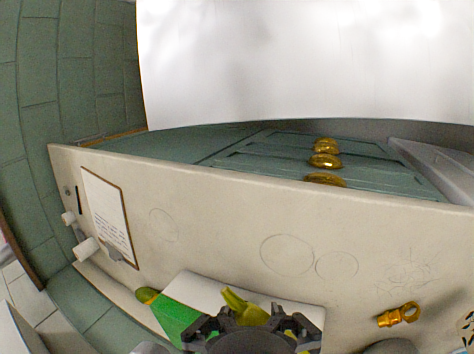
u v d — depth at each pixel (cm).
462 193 29.1
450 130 74.9
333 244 28.2
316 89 21.5
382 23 15.7
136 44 100.1
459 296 20.5
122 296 66.6
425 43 14.2
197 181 34.2
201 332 17.1
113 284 71.5
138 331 54.9
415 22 13.8
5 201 47.8
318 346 14.0
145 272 55.9
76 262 78.5
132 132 101.6
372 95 19.1
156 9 25.1
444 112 15.8
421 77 15.9
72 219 68.5
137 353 7.8
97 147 72.0
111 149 69.2
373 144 79.8
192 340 15.1
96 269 77.4
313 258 30.4
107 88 90.8
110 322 55.5
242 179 31.0
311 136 89.7
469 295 19.3
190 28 24.4
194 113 28.7
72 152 52.3
